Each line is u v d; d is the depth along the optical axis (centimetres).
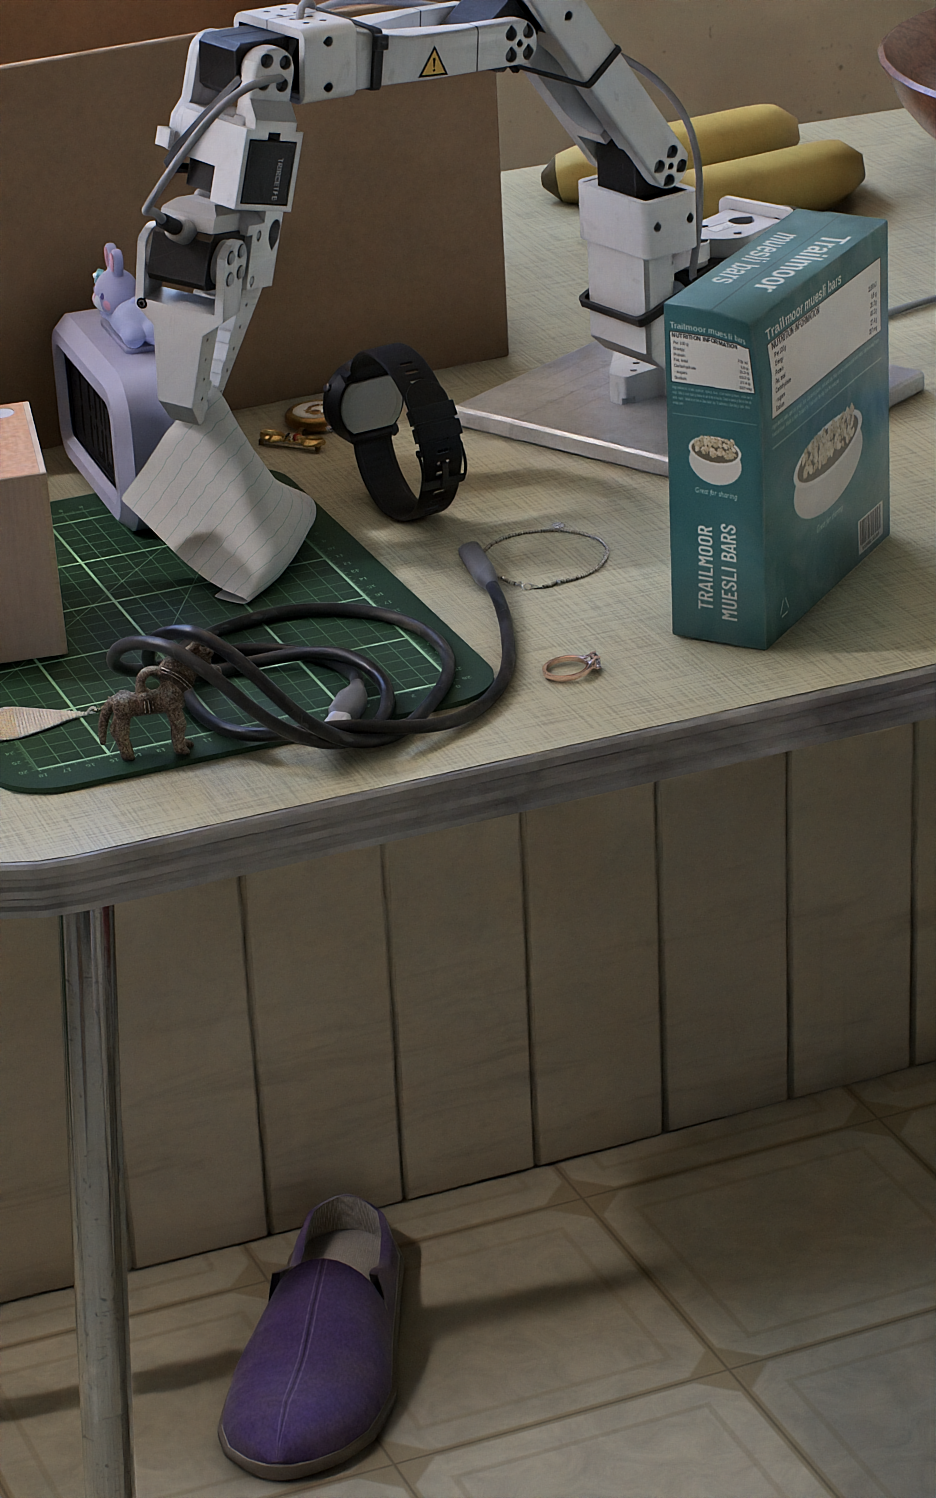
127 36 208.2
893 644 159.6
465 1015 255.3
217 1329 246.4
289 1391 232.4
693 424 156.7
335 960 249.6
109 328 176.1
